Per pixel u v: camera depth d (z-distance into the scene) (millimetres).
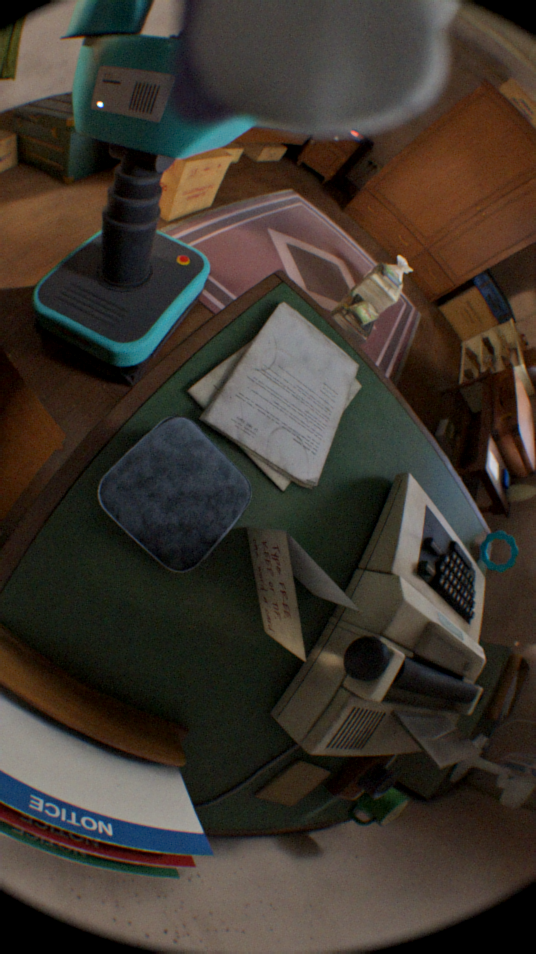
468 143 778
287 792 219
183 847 58
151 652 218
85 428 826
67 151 631
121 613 215
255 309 340
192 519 212
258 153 1500
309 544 314
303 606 296
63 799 54
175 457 214
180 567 201
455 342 2289
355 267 1697
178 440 218
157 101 182
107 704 176
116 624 210
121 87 139
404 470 413
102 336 670
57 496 210
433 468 455
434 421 1736
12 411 364
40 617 179
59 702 133
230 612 260
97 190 933
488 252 1435
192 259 839
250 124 301
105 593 213
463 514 490
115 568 222
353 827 239
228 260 1202
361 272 1716
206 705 225
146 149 280
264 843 171
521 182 765
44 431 529
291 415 326
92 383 856
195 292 877
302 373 346
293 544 224
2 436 373
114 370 808
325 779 255
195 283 831
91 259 673
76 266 648
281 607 231
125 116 203
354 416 381
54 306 609
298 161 1778
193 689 225
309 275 1438
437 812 268
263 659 264
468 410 1802
